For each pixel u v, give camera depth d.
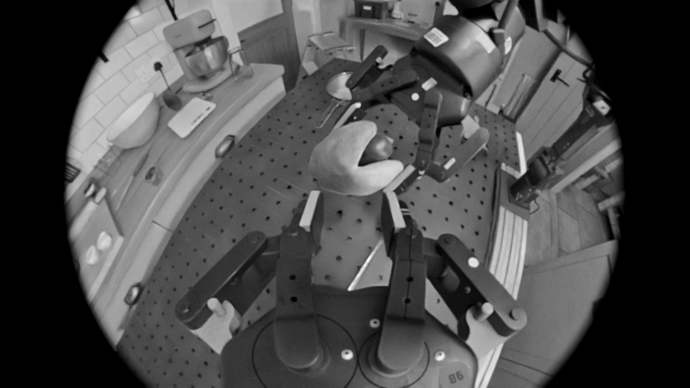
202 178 0.604
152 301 0.356
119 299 0.317
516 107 1.533
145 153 0.503
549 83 0.803
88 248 0.300
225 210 0.509
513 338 0.653
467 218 0.481
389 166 0.154
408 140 0.611
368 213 0.499
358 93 0.183
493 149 0.600
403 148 0.596
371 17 1.476
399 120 0.656
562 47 0.116
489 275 0.063
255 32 1.165
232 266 0.072
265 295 0.404
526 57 1.124
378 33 1.842
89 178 0.421
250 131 0.654
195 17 0.403
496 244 0.400
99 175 0.463
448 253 0.078
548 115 0.966
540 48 0.966
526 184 0.387
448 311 0.371
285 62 1.700
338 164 0.157
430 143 0.150
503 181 0.481
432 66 0.140
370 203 0.512
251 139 0.634
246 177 0.560
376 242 0.464
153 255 0.450
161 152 0.508
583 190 1.370
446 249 0.080
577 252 0.506
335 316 0.057
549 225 1.214
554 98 0.842
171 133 0.552
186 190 0.548
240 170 0.573
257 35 1.202
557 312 0.479
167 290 0.381
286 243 0.086
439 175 0.148
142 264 0.406
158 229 0.460
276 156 0.592
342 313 0.058
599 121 0.159
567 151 0.244
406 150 0.592
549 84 0.807
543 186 0.331
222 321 0.055
